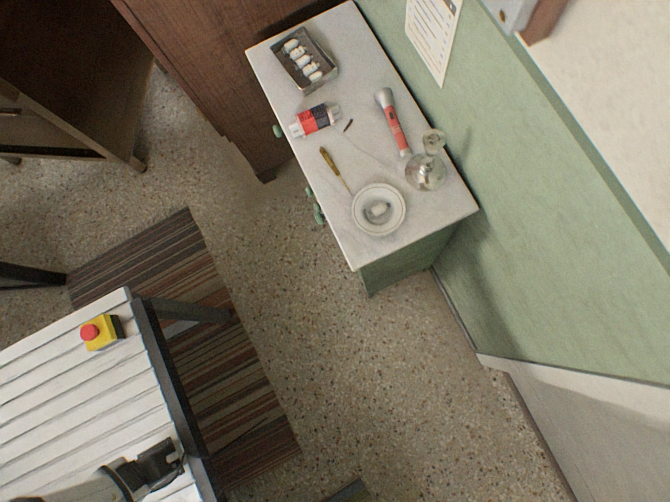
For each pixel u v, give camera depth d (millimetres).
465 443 1449
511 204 661
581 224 499
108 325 890
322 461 1493
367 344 1566
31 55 1186
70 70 1334
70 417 906
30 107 1260
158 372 908
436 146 669
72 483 874
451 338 1533
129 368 915
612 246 460
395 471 1456
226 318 1576
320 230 1687
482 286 1031
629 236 425
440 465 1443
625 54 328
